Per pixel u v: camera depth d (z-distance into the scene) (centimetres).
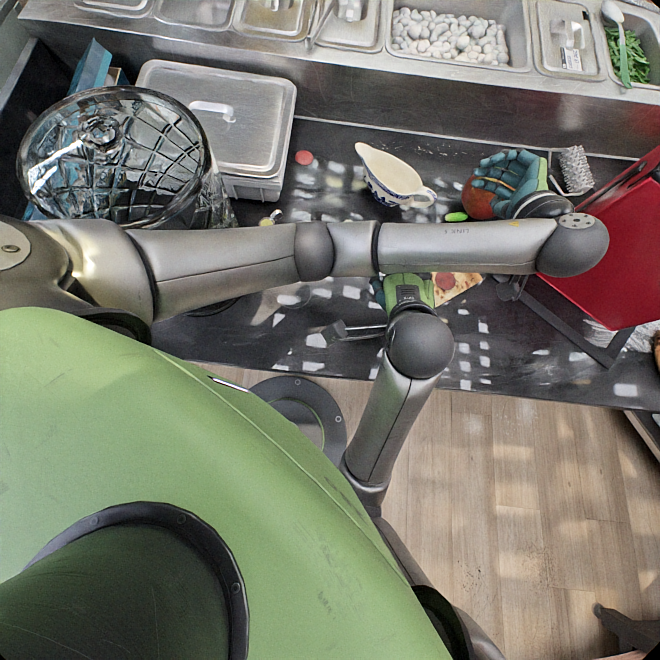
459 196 71.7
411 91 67.0
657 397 61.1
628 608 126.4
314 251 42.3
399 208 69.8
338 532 11.7
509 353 61.9
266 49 63.1
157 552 8.8
